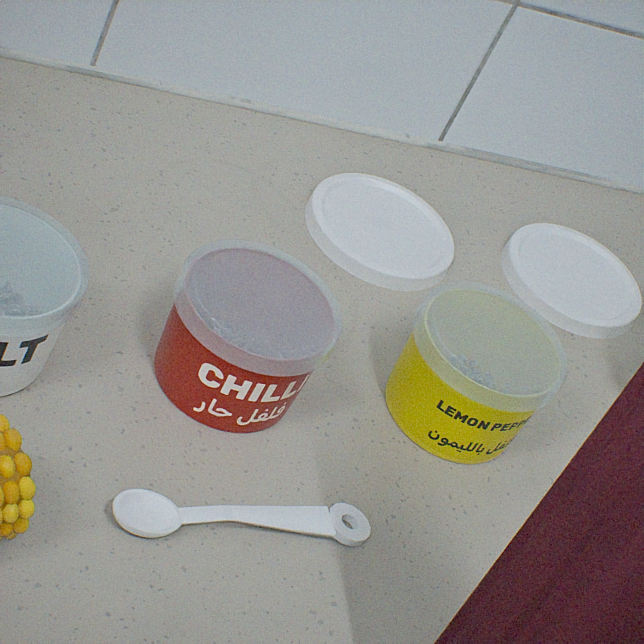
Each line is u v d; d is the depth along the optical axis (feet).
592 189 3.085
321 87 2.842
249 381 2.174
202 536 2.103
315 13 2.726
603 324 2.732
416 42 2.804
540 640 1.725
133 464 2.146
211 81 2.793
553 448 2.497
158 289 2.411
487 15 2.786
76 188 2.505
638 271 2.943
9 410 2.130
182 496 2.139
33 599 1.931
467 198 2.899
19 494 1.875
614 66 2.913
